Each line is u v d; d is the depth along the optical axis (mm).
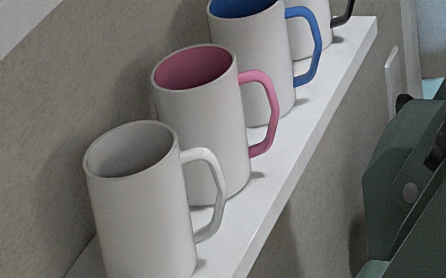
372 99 1767
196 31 1171
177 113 958
